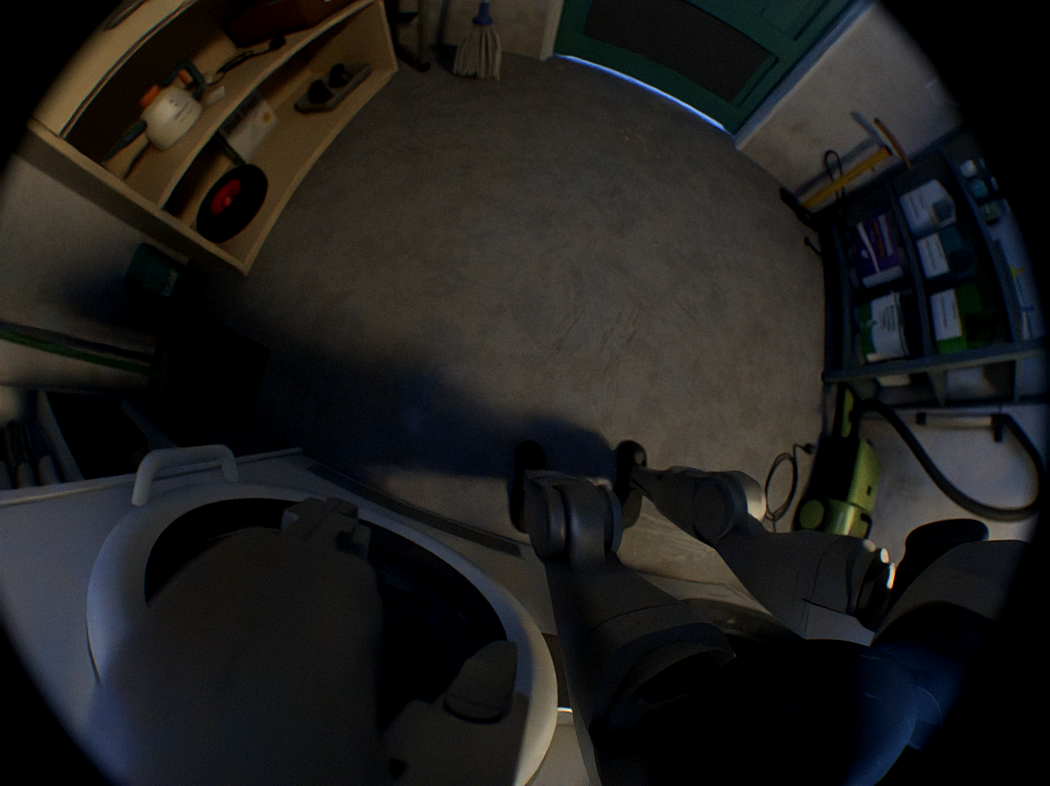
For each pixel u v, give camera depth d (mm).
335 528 77
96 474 410
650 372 708
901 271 410
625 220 727
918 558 59
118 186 160
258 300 666
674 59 585
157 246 499
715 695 54
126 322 476
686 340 718
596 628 147
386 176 700
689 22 392
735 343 728
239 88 289
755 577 237
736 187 767
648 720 82
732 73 510
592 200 725
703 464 706
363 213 691
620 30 551
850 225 685
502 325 695
